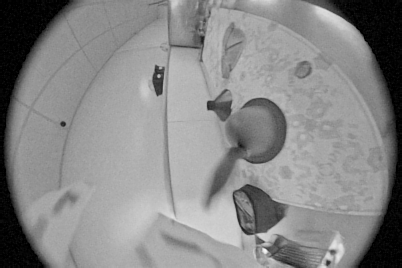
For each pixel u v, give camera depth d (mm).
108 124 734
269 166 236
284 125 179
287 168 181
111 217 505
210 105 422
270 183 233
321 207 93
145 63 1136
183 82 644
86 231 373
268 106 213
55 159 388
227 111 412
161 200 657
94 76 840
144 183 668
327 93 78
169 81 620
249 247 306
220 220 400
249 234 221
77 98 637
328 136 91
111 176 613
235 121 198
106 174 604
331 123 83
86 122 670
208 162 484
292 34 84
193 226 367
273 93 191
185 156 468
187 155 472
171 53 787
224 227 391
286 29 88
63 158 485
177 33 691
